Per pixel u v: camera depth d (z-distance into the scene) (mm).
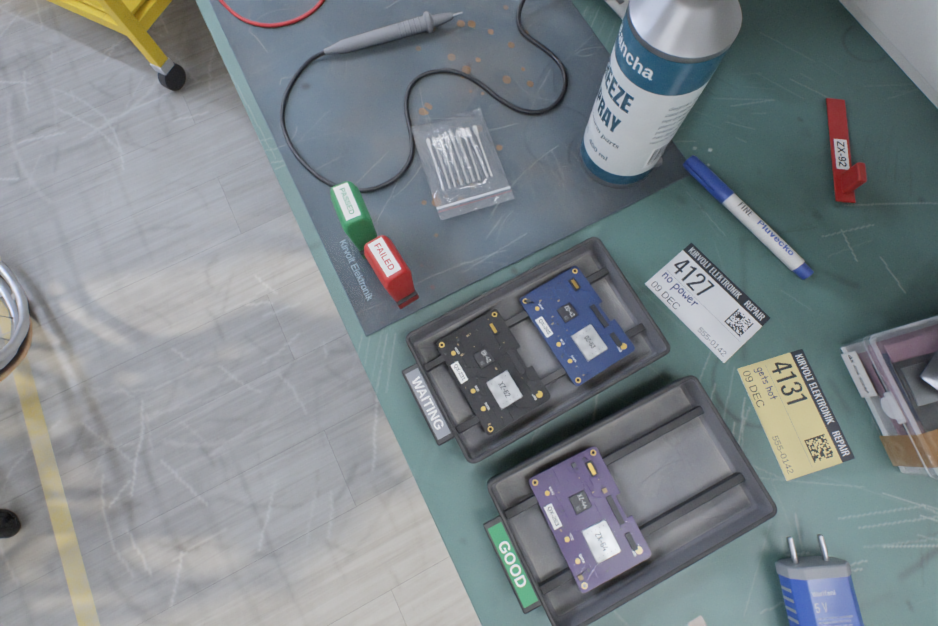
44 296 1204
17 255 1234
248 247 1234
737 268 405
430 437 371
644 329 379
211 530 1058
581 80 453
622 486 356
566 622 326
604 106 351
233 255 1229
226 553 1045
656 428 363
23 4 1450
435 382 377
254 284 1208
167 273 1218
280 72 459
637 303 372
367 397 1131
